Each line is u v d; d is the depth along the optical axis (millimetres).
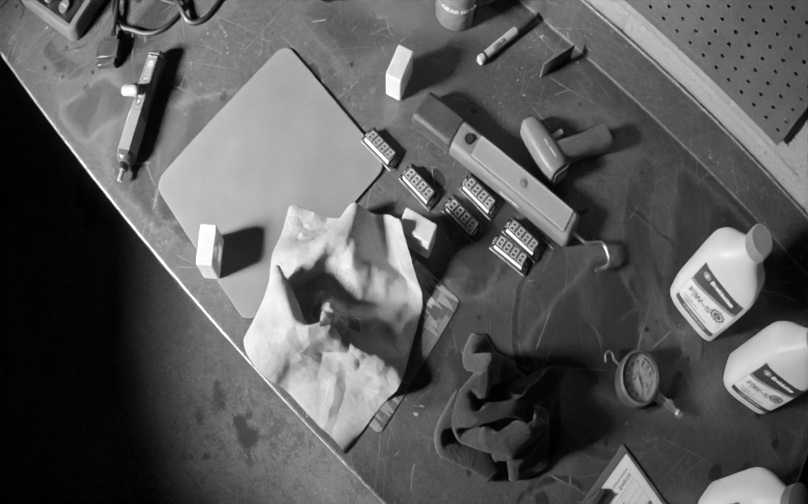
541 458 929
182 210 1035
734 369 940
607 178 1074
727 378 961
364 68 1121
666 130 1105
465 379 974
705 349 993
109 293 1908
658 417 962
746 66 857
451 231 1040
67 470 1745
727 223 1057
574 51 1144
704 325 968
